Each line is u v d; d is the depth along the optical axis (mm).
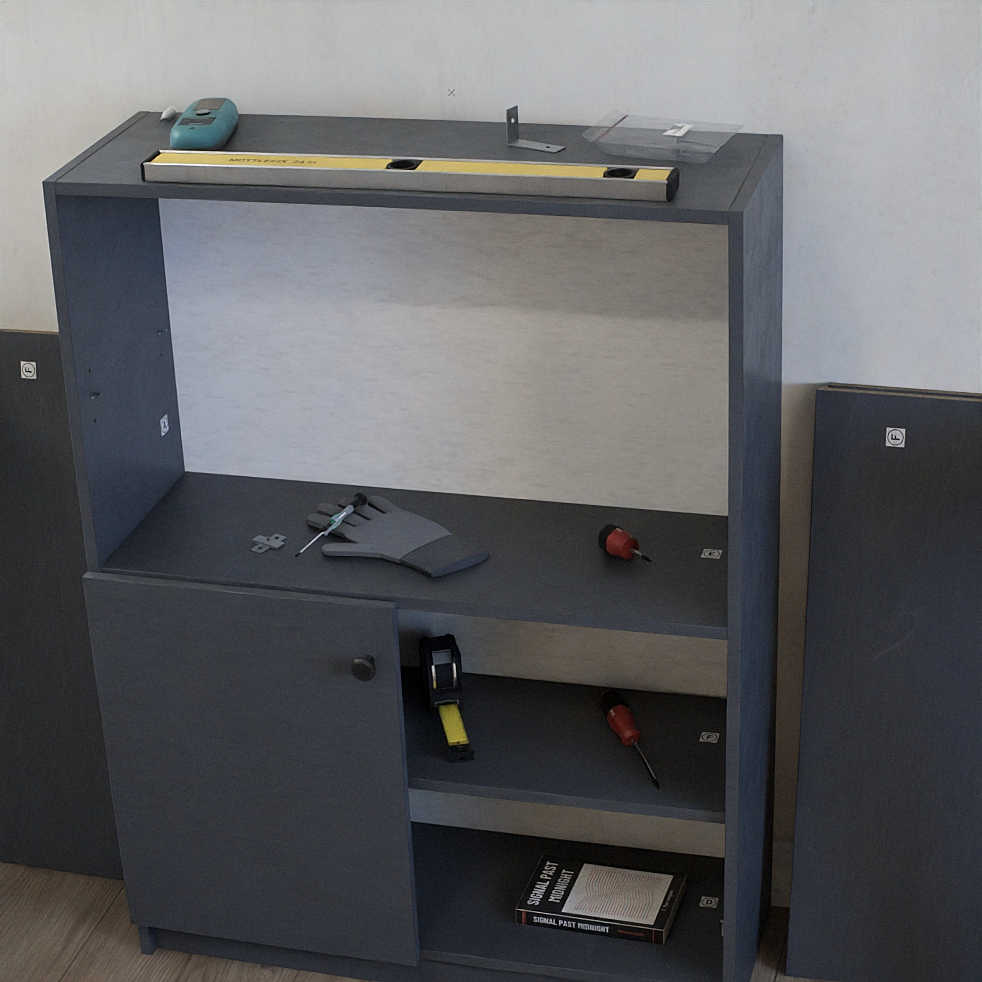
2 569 3106
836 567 2769
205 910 2941
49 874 3206
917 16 2528
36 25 2828
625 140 2610
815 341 2728
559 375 2817
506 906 2972
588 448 2848
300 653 2728
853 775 2831
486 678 3012
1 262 2987
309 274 2851
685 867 3032
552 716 2918
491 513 2868
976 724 2770
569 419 2839
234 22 2755
